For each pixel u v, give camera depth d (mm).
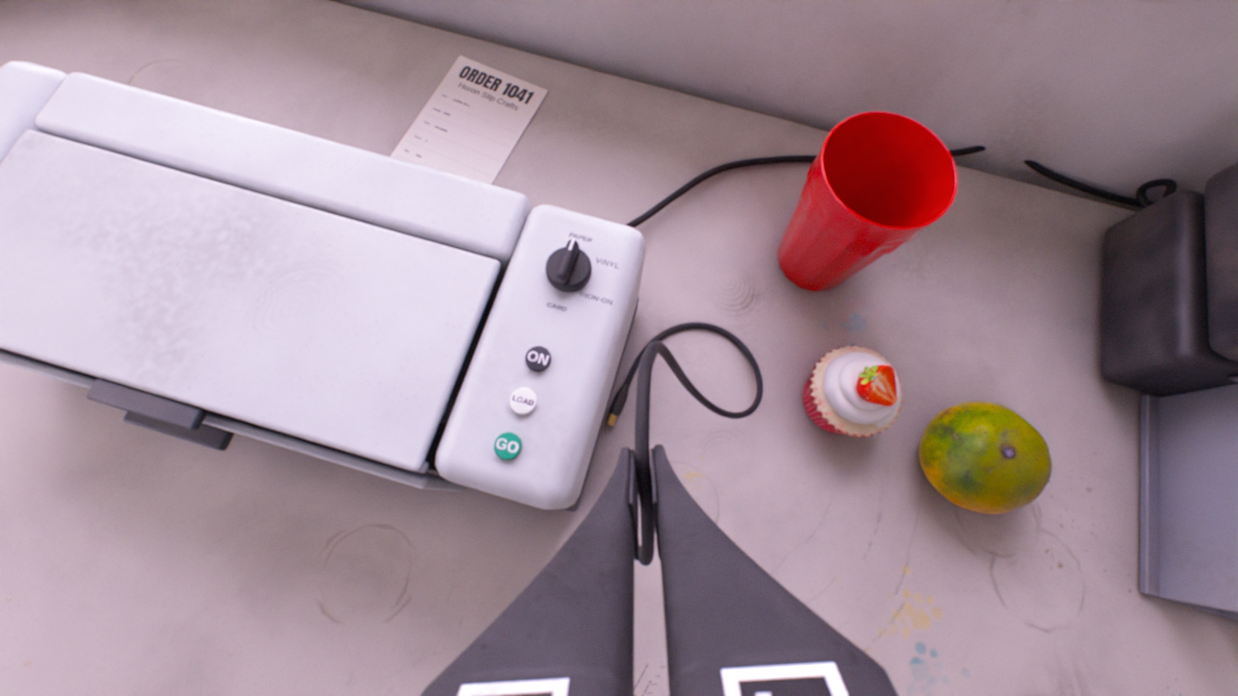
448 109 479
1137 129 428
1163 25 354
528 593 106
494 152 468
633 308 359
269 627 354
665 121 486
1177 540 375
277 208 295
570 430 267
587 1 458
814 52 443
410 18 532
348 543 371
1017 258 460
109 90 313
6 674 340
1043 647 370
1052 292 452
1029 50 393
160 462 381
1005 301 447
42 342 268
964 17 384
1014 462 343
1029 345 437
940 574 381
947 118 467
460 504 382
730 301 437
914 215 367
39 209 289
